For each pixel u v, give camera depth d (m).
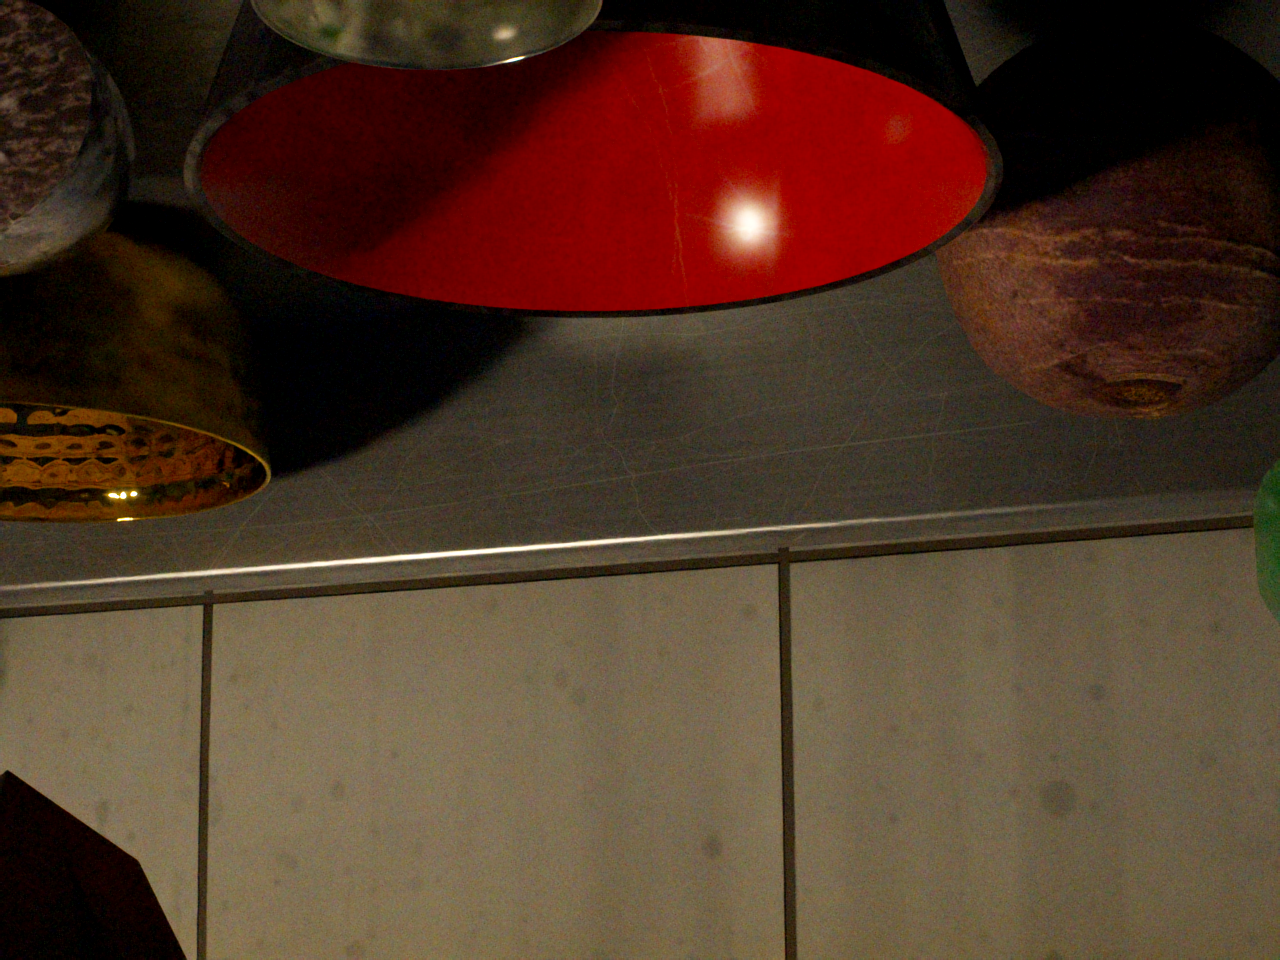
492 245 0.436
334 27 0.282
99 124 0.439
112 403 0.556
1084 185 0.438
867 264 0.416
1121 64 0.445
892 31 0.328
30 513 0.685
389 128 0.423
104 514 0.686
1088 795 0.621
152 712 0.730
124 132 0.454
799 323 0.648
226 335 0.595
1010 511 0.615
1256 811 0.603
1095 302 0.443
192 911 0.711
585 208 0.439
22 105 0.441
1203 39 0.453
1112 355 0.450
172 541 0.706
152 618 0.738
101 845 0.125
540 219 0.438
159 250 0.588
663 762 0.666
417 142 0.427
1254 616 0.615
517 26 0.284
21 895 0.112
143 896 0.124
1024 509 0.614
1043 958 0.616
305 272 0.413
